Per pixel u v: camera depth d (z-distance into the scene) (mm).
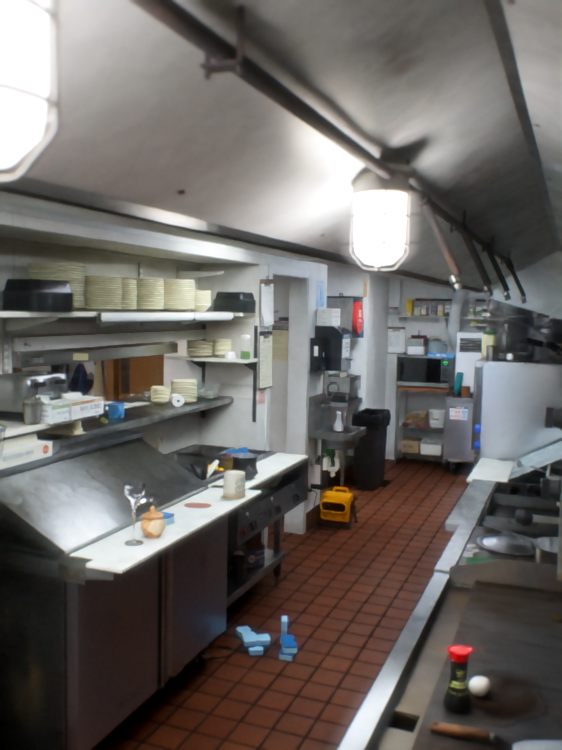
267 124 963
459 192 1832
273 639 4108
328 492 6330
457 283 1579
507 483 3963
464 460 8242
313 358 5949
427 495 7374
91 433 3603
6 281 3099
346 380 7547
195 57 740
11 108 422
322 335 6042
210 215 1186
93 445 3439
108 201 953
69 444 3450
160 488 3422
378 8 812
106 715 2814
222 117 888
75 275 3399
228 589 4261
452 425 8207
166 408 4424
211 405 4781
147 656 3072
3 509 2750
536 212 2697
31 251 3538
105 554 2683
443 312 8699
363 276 7864
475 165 1652
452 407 8192
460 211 2057
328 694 3535
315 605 4588
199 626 3500
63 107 718
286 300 6239
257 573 4526
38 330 3593
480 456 4783
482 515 3317
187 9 662
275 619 4375
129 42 669
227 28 718
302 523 6013
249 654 3909
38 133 451
